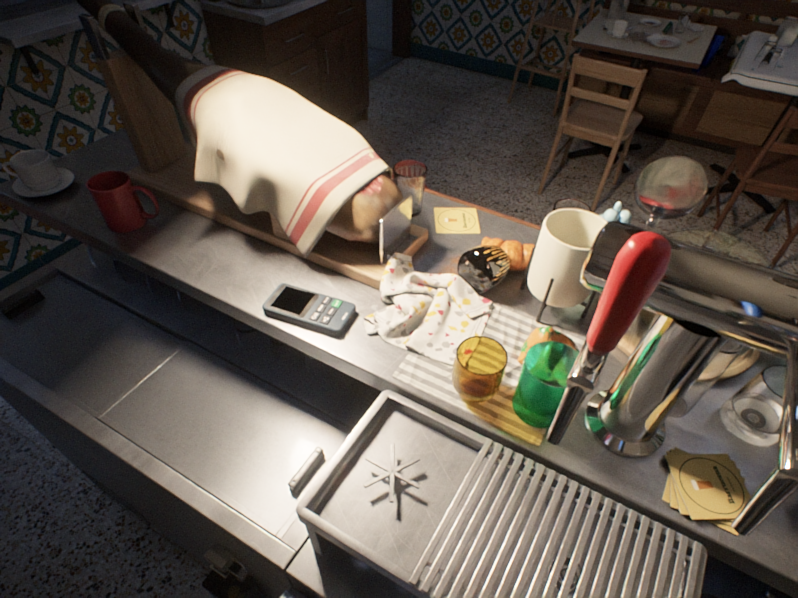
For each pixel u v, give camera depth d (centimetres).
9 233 227.9
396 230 92.7
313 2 271.8
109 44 232.2
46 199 110.0
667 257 34.0
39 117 219.5
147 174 112.5
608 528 67.1
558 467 70.6
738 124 334.0
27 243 236.3
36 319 114.7
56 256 250.5
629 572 60.8
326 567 78.5
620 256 35.6
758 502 42.6
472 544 65.3
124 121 105.1
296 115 91.2
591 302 86.1
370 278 91.6
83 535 167.9
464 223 107.0
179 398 99.5
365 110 367.7
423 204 111.8
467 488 70.4
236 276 94.6
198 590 157.3
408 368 80.7
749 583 78.5
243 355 106.5
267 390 101.3
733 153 349.1
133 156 123.0
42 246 242.7
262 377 102.8
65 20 199.5
